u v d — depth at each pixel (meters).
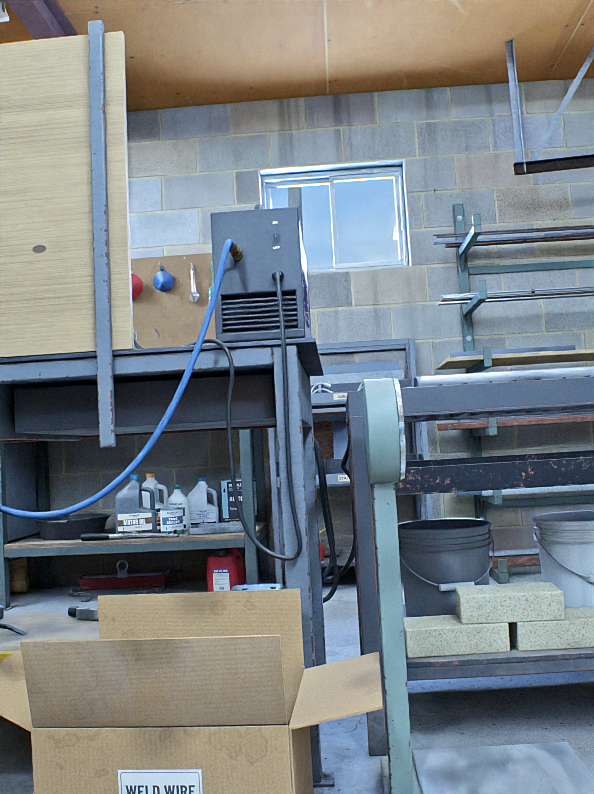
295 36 3.417
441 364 3.599
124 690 1.084
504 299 3.663
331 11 3.231
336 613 2.931
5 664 1.267
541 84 3.972
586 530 1.837
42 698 1.096
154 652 1.072
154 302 3.965
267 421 1.848
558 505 3.806
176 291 3.963
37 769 1.099
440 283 3.921
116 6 3.091
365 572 1.584
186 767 1.080
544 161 3.492
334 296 3.945
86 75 1.550
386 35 3.449
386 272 3.941
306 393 1.840
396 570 1.280
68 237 1.526
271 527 3.874
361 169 4.080
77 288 1.517
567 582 1.863
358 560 1.587
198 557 3.882
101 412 1.476
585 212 3.910
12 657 1.303
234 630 1.383
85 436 2.186
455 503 3.835
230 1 3.111
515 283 3.901
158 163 4.049
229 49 3.497
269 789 1.067
